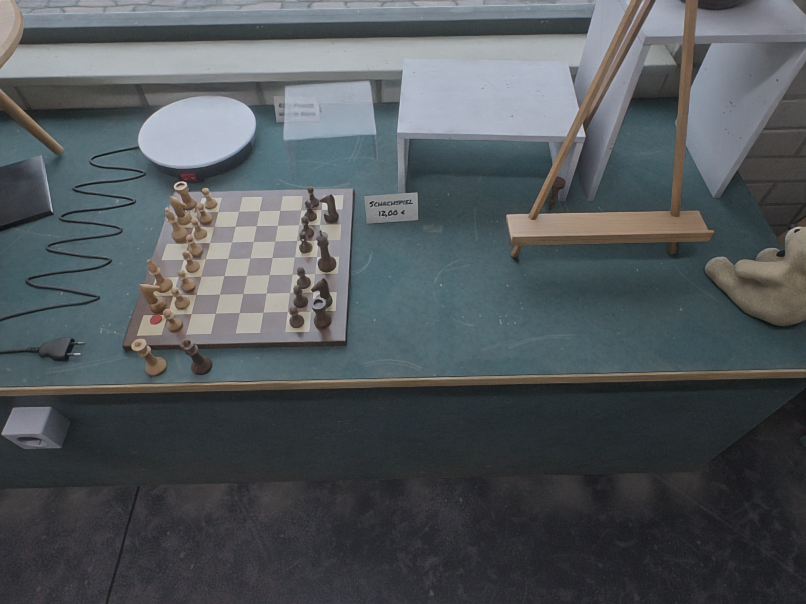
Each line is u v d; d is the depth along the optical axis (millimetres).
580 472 1153
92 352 778
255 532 1101
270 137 1071
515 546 1082
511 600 1025
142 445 974
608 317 807
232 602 1027
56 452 993
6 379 753
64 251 891
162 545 1088
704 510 1120
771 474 1163
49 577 1055
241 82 1104
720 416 925
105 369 761
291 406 855
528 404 868
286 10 1148
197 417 881
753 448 1198
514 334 791
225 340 774
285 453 1023
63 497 1146
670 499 1134
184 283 819
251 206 937
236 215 924
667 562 1062
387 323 804
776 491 1142
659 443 1023
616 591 1033
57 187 988
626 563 1062
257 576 1053
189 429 920
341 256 867
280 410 866
